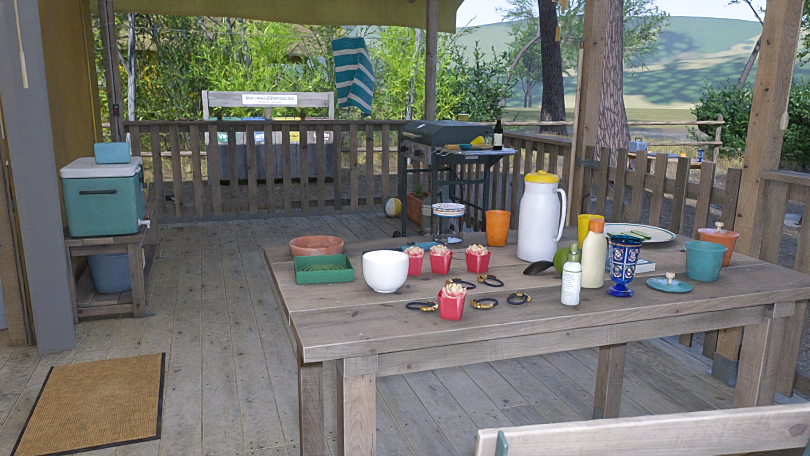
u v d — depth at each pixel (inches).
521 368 106.30
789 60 89.94
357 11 227.49
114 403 91.86
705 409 93.36
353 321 48.27
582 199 135.43
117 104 193.71
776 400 96.44
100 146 123.11
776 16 89.03
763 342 61.33
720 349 102.71
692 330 58.43
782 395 98.06
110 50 190.83
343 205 227.91
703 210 104.83
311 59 397.75
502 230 71.33
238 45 352.54
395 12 232.11
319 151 219.68
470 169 195.44
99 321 124.77
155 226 168.77
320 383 71.98
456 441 83.98
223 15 213.18
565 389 99.04
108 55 190.28
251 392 96.65
